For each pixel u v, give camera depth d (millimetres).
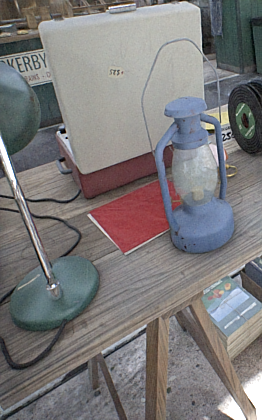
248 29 5227
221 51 5678
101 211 864
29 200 939
